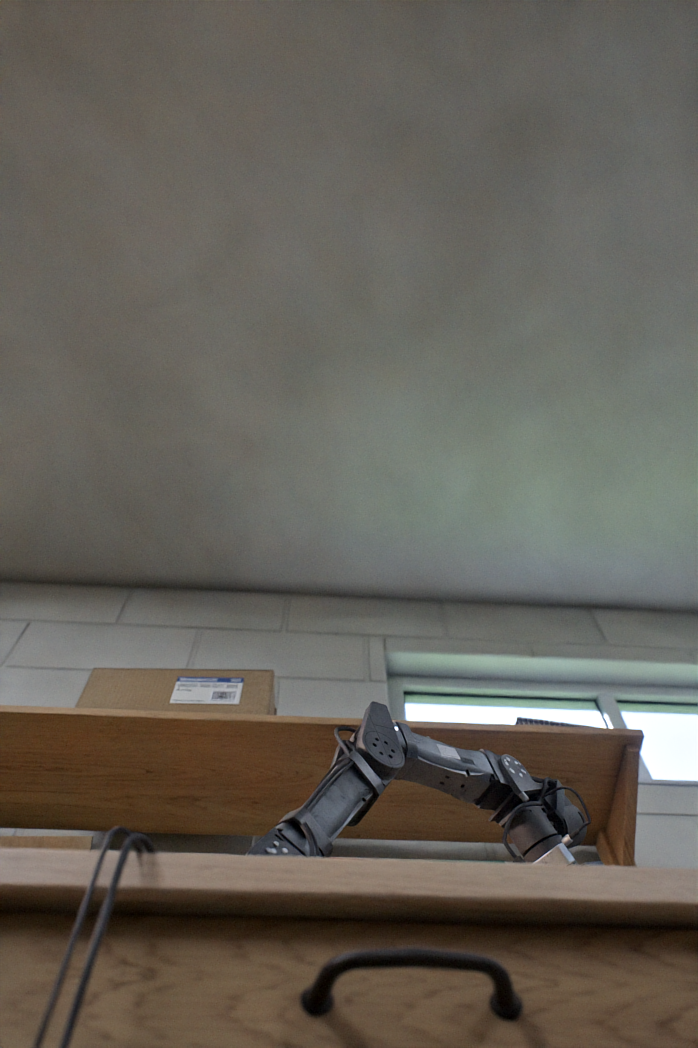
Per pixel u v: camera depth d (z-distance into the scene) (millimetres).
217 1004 534
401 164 2078
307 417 2336
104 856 563
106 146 2044
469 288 2204
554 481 2434
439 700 2315
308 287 2193
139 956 562
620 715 2240
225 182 2084
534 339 2264
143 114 2017
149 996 536
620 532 2507
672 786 1876
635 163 2091
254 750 1540
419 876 608
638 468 2424
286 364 2274
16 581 2520
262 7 1934
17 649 2199
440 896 594
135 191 2087
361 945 581
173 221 2118
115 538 2471
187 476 2398
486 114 2037
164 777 1560
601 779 1590
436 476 2418
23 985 537
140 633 2301
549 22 1961
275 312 2216
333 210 2117
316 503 2442
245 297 2199
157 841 1632
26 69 1972
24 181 2071
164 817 1599
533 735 1543
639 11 1957
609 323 2252
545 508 2468
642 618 2564
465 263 2178
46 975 545
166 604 2452
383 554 2516
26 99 1998
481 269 2185
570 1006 549
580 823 1196
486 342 2264
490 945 588
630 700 2331
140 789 1570
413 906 594
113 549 2485
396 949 526
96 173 2068
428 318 2233
